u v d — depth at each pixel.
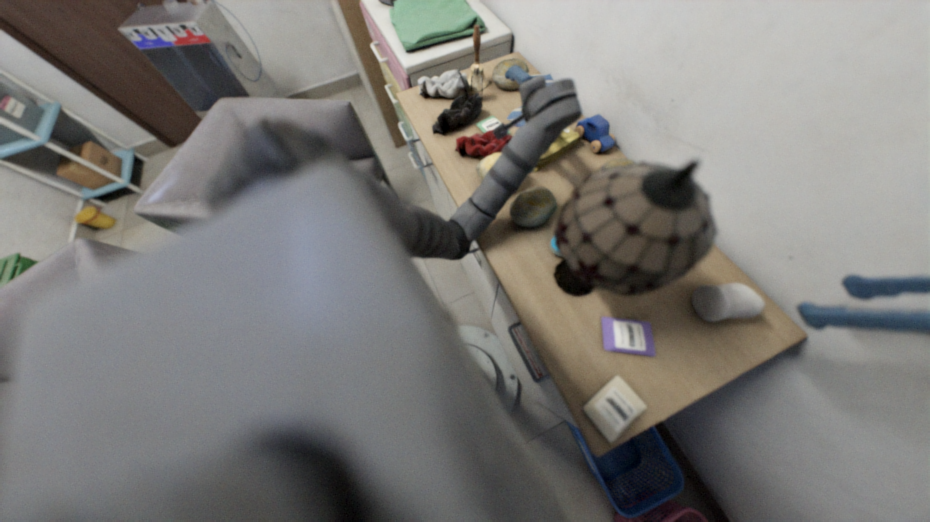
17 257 1.163
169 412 0.090
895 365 0.408
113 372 0.097
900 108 0.315
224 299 0.107
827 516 0.607
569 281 0.534
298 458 0.072
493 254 0.596
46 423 0.091
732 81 0.445
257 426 0.087
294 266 0.111
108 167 1.808
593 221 0.310
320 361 0.094
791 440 0.611
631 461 1.093
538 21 0.796
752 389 0.649
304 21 1.845
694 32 0.465
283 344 0.097
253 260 0.114
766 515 0.777
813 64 0.361
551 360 0.495
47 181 1.654
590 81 0.712
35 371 0.099
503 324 0.902
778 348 0.478
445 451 0.080
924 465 0.424
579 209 0.328
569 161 0.696
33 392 0.096
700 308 0.499
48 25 1.437
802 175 0.415
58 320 0.108
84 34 1.510
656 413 0.449
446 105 0.825
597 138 0.679
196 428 0.088
